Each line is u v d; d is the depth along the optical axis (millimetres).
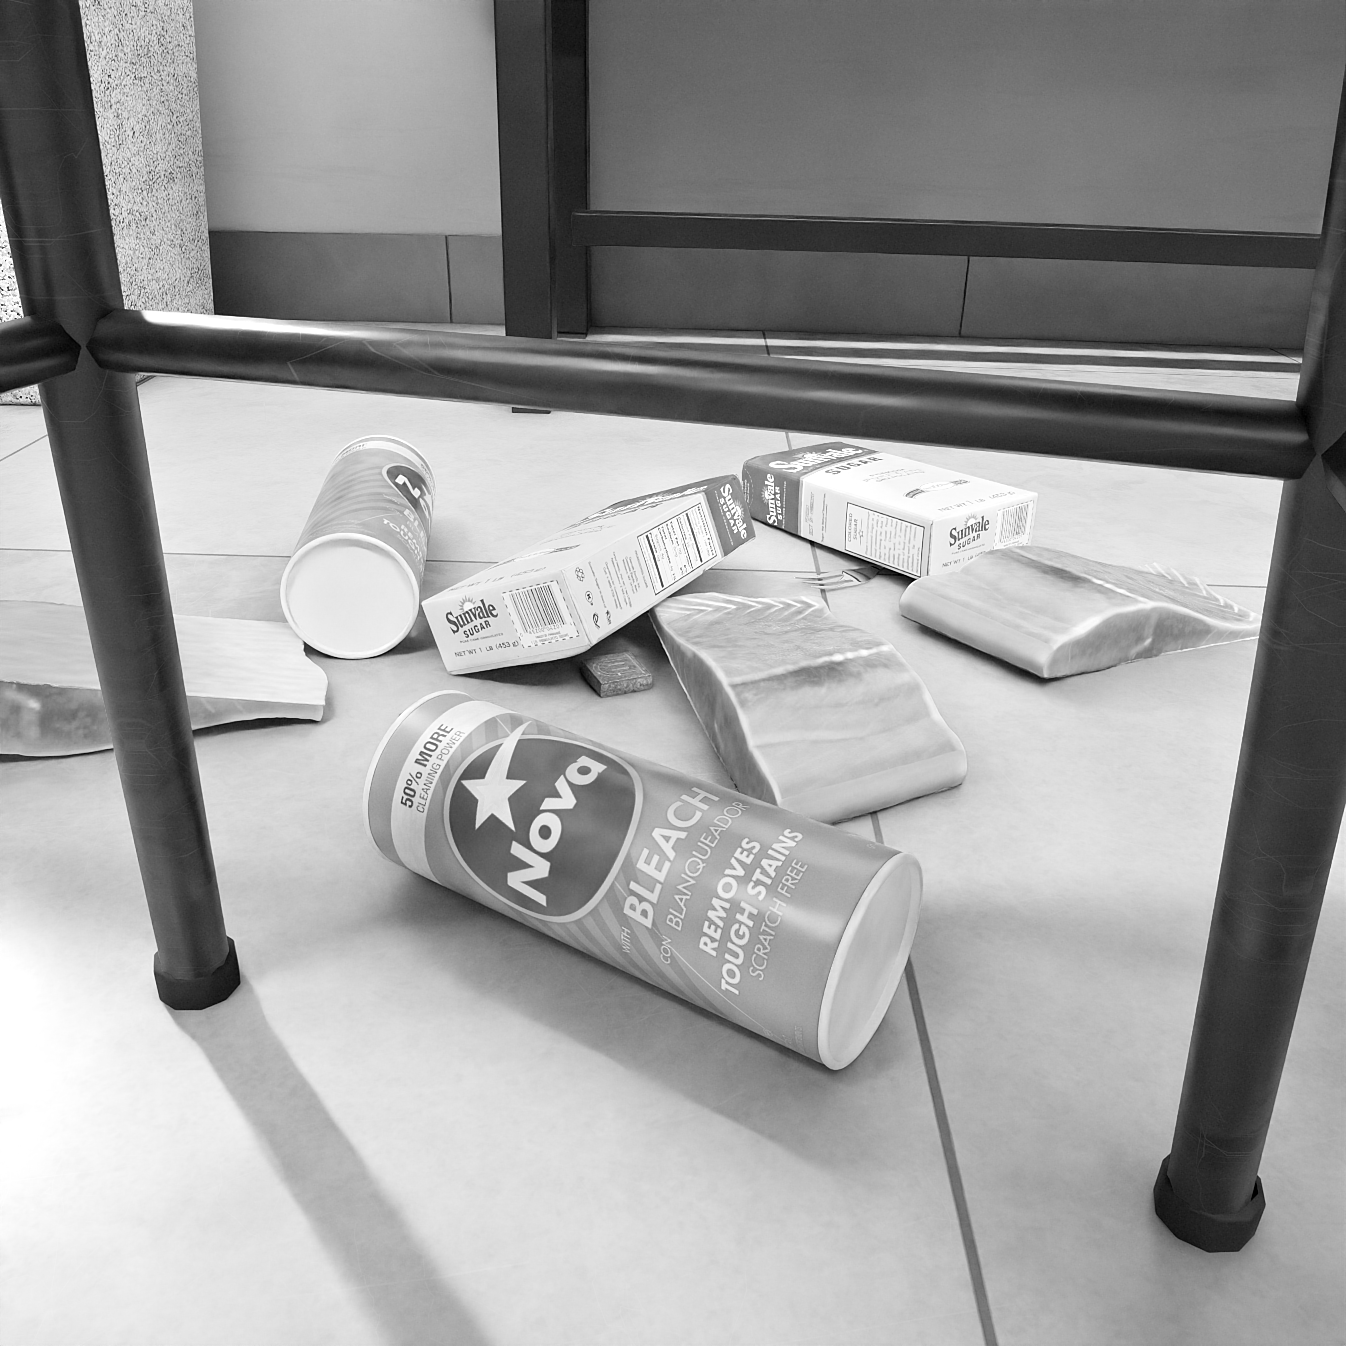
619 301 1383
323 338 237
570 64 1201
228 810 469
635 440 961
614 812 362
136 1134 325
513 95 914
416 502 653
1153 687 583
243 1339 272
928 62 1262
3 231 952
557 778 376
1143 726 547
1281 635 213
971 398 208
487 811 378
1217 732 543
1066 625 583
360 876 433
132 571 283
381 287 1383
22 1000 370
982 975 391
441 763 392
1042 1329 278
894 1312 282
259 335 241
